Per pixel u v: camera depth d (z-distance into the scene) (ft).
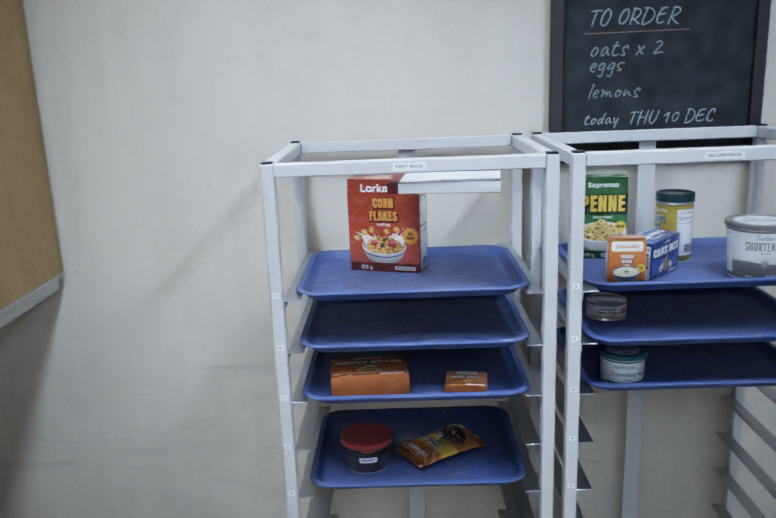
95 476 6.661
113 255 6.152
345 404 6.459
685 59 5.678
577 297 4.622
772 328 4.937
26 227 5.547
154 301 6.247
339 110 5.840
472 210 6.024
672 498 6.647
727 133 5.671
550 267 4.577
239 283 6.199
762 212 6.000
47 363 6.397
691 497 6.642
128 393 6.457
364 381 4.910
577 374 4.749
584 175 4.435
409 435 5.857
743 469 6.568
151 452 6.595
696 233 6.049
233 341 6.327
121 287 6.220
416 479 5.226
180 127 5.887
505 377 5.174
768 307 5.322
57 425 6.541
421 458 5.390
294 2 5.645
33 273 5.629
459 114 5.836
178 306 6.256
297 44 5.720
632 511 6.529
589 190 5.390
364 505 6.701
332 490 6.334
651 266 4.874
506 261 5.411
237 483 6.661
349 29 5.688
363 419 6.147
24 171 5.545
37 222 5.718
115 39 5.727
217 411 6.490
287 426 4.862
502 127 5.857
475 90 5.790
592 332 4.989
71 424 6.537
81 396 6.470
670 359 5.374
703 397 6.403
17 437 6.574
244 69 5.771
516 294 6.007
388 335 5.085
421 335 5.060
